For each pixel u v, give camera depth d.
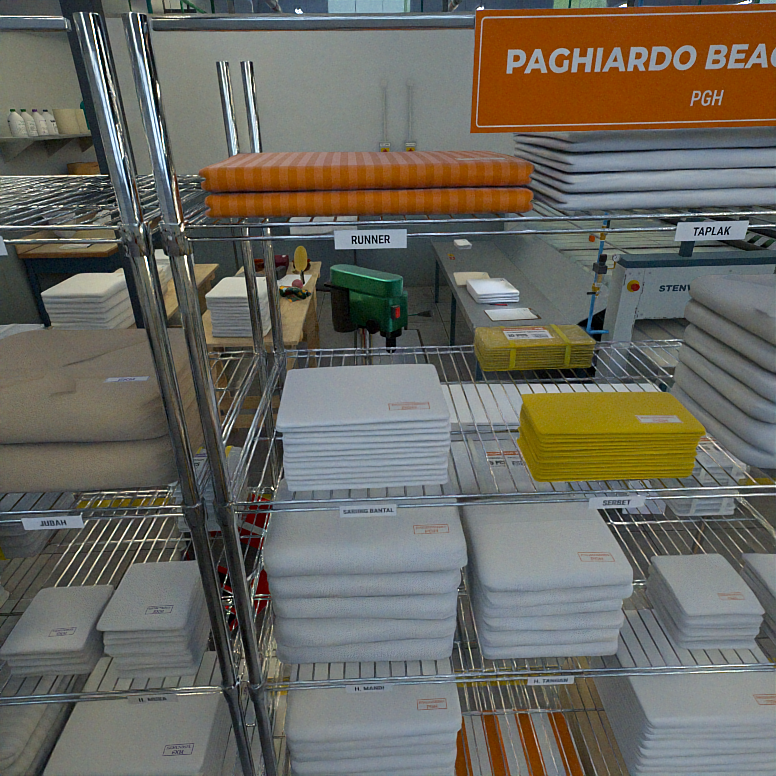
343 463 0.819
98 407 0.769
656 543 2.579
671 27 0.563
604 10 0.554
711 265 3.069
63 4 1.057
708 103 0.595
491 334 1.249
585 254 4.298
